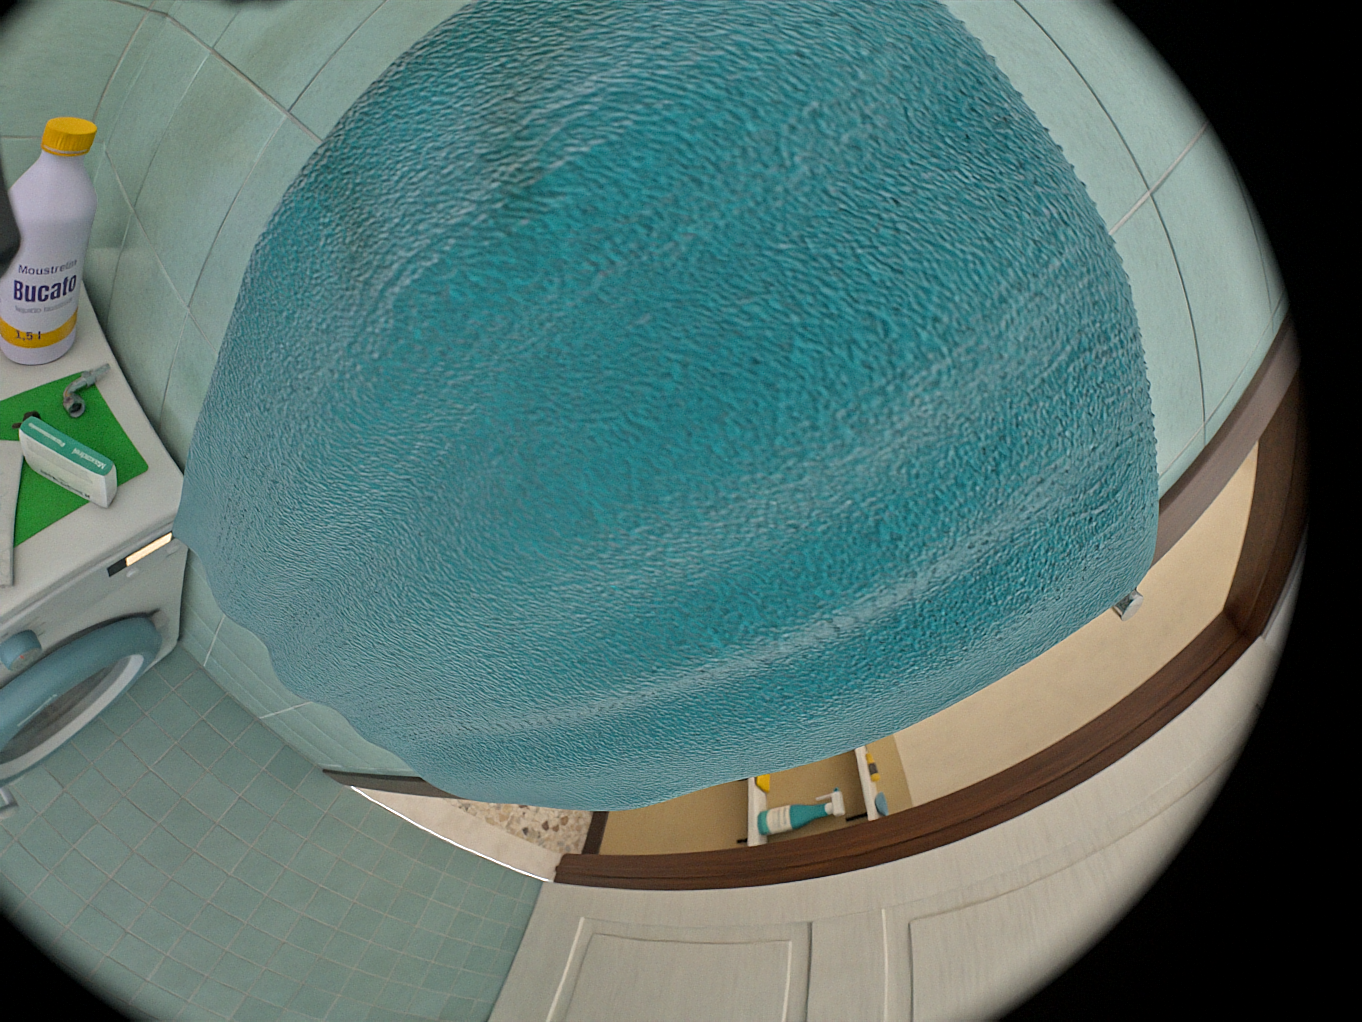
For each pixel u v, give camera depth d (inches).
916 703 4.70
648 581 5.11
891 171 2.64
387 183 3.74
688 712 6.27
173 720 22.41
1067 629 3.41
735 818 34.45
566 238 3.40
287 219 4.06
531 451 4.80
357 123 3.41
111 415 10.70
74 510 8.13
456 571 5.60
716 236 3.46
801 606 4.40
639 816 43.04
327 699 9.32
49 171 3.98
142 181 8.37
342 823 26.92
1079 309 2.11
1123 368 2.02
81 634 10.28
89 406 9.91
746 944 15.60
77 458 7.57
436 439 5.19
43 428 6.72
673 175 2.95
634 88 2.54
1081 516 2.96
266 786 24.71
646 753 6.74
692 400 3.90
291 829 23.03
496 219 3.35
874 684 4.68
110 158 8.29
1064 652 19.99
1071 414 2.60
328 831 25.29
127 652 12.30
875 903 12.94
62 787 9.72
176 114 6.88
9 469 6.09
